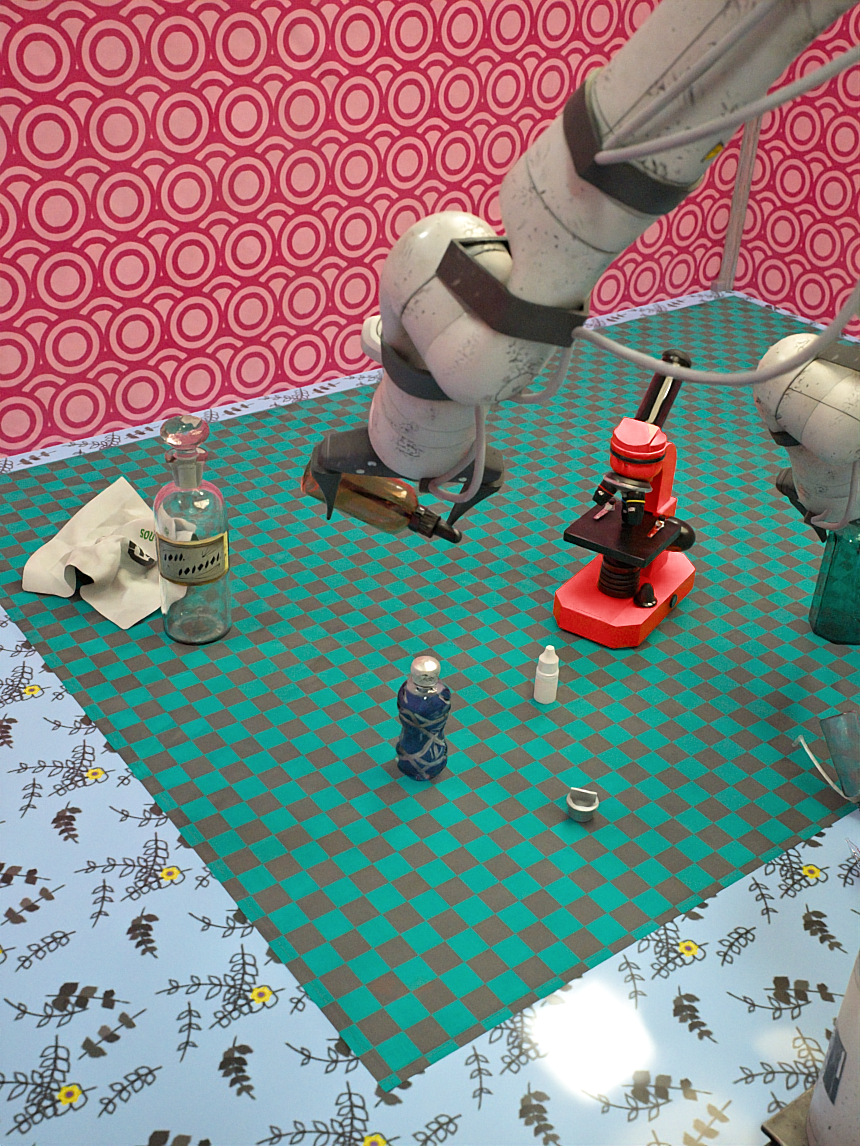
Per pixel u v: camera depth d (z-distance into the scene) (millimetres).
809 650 1289
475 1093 833
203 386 1703
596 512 1297
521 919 963
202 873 991
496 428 1709
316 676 1215
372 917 959
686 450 1677
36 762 1093
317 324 1768
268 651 1247
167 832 1028
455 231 670
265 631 1276
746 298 2210
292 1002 889
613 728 1167
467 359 662
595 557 1371
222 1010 881
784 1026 890
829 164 2015
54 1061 840
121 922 945
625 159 551
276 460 1600
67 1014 873
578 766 1119
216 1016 877
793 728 1178
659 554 1333
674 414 1774
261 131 1584
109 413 1636
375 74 1644
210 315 1660
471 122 1770
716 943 952
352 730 1148
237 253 1642
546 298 640
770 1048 874
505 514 1506
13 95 1387
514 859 1017
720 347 2002
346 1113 817
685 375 587
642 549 1236
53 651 1231
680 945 949
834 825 1069
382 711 1174
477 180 1822
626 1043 872
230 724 1148
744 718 1188
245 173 1597
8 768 1085
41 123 1419
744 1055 868
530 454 1646
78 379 1588
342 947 933
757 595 1375
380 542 1437
